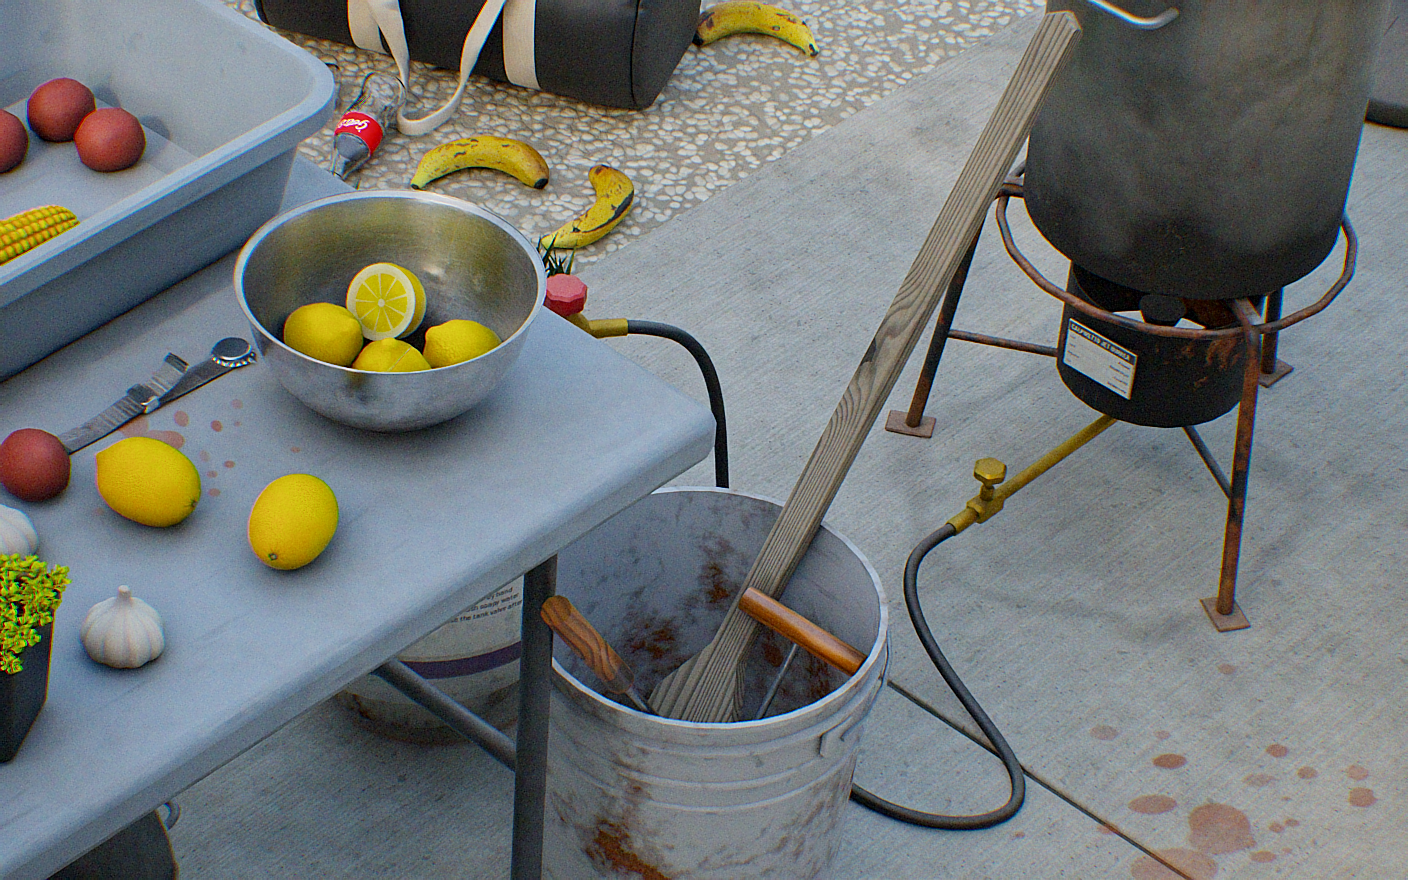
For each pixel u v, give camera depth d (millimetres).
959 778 3501
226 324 2769
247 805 3414
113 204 2869
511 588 3356
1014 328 4053
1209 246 3504
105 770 2398
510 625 3385
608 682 2908
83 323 2724
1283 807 3498
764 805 3081
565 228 4106
